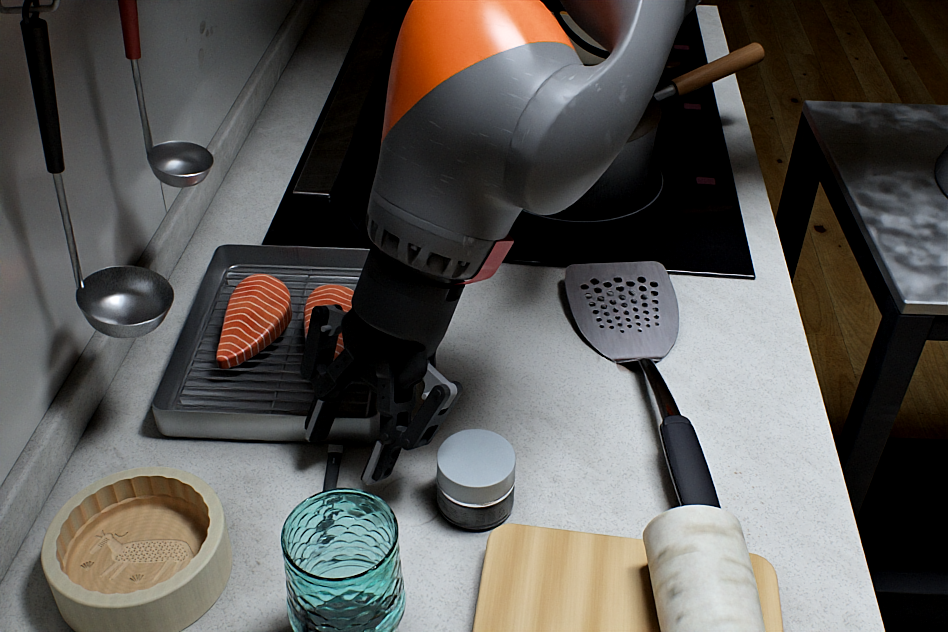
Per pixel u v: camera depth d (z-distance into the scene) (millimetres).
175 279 1012
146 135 850
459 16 640
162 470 750
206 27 1104
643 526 773
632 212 1116
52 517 770
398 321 709
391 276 703
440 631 697
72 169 812
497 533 735
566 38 676
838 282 2462
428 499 791
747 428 859
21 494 740
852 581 737
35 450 764
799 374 915
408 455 828
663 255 1052
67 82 793
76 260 749
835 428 2063
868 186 1145
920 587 1371
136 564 721
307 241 1060
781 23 3738
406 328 711
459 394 733
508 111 628
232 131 1181
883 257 1035
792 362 928
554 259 1043
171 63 1009
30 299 759
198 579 682
